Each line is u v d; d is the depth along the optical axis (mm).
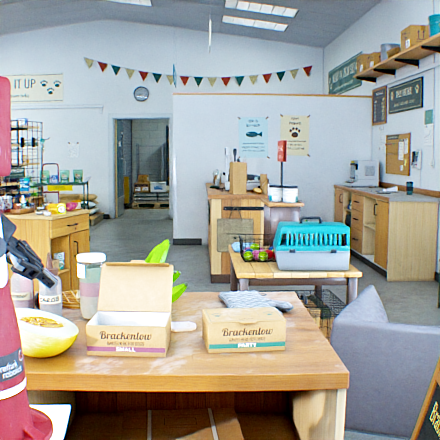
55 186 9601
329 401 1320
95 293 1591
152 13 11350
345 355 2266
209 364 1268
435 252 6486
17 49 12322
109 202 12721
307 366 1254
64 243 5015
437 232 6489
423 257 6488
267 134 8993
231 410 1723
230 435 1561
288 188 4506
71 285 5391
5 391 862
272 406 1957
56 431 936
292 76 12559
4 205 4952
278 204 4496
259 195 6331
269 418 1909
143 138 17501
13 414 872
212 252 6399
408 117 7394
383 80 8401
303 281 3897
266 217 4976
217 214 6357
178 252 8451
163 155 17376
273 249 4353
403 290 6062
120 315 1426
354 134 9032
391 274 6498
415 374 2159
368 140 9047
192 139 8971
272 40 12464
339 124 9009
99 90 12474
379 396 2222
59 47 12347
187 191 9053
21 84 12398
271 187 4629
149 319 1425
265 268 4002
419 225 6448
